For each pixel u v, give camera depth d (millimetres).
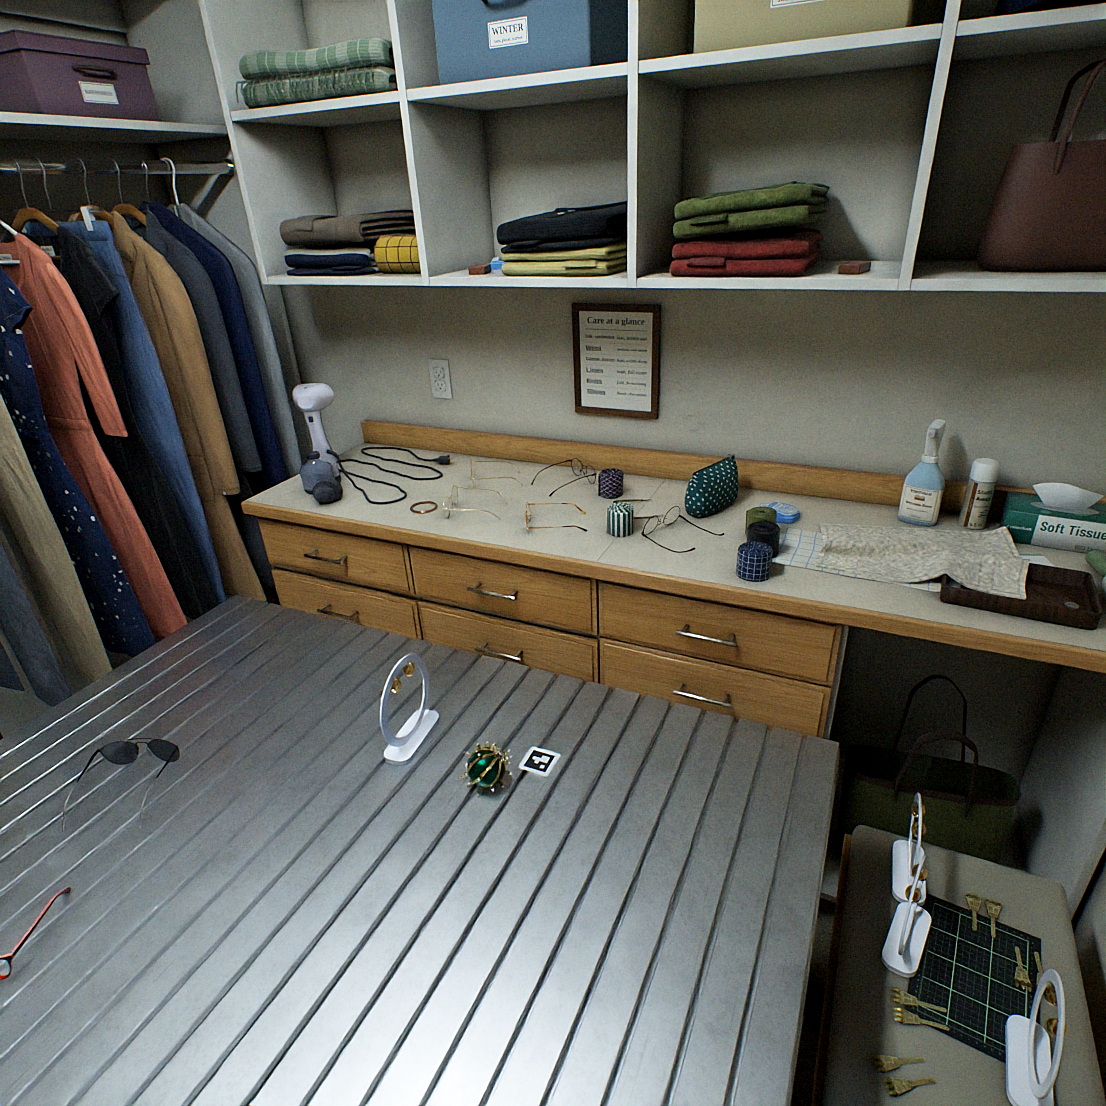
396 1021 838
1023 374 1466
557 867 1017
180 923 965
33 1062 815
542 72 1331
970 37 1064
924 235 1433
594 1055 795
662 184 1457
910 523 1579
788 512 1610
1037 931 1180
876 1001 1092
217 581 2003
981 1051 1023
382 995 866
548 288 1821
